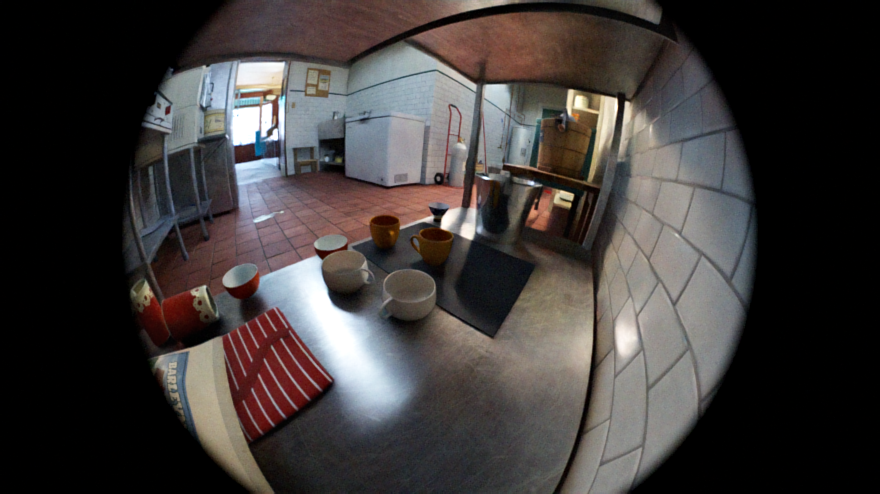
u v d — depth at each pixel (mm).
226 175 1048
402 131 2017
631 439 75
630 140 487
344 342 283
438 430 180
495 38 412
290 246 879
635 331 208
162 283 335
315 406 176
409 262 525
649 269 234
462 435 174
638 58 223
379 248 574
